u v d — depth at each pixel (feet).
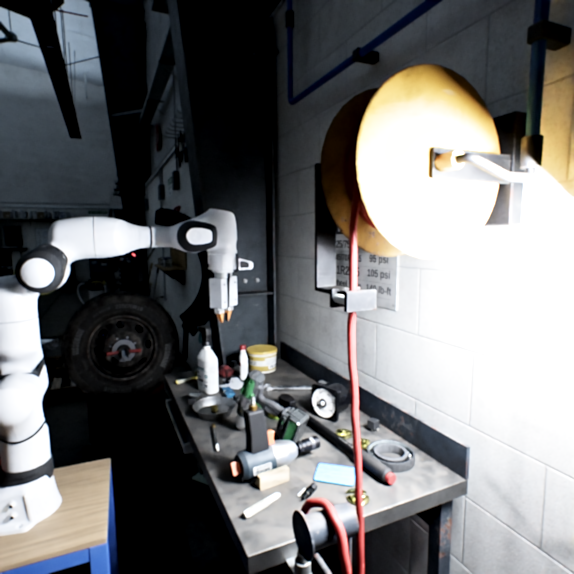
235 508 2.998
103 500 3.638
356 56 4.167
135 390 8.831
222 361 6.778
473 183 2.770
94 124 46.234
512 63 2.917
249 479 3.275
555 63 2.650
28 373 3.373
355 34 4.623
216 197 6.705
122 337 8.556
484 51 3.119
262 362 6.005
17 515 3.303
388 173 2.468
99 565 3.186
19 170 43.722
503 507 3.197
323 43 5.272
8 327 3.166
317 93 5.490
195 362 14.510
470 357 3.411
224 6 6.423
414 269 3.975
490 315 3.208
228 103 6.617
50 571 3.059
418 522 4.124
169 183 17.462
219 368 5.928
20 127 43.349
